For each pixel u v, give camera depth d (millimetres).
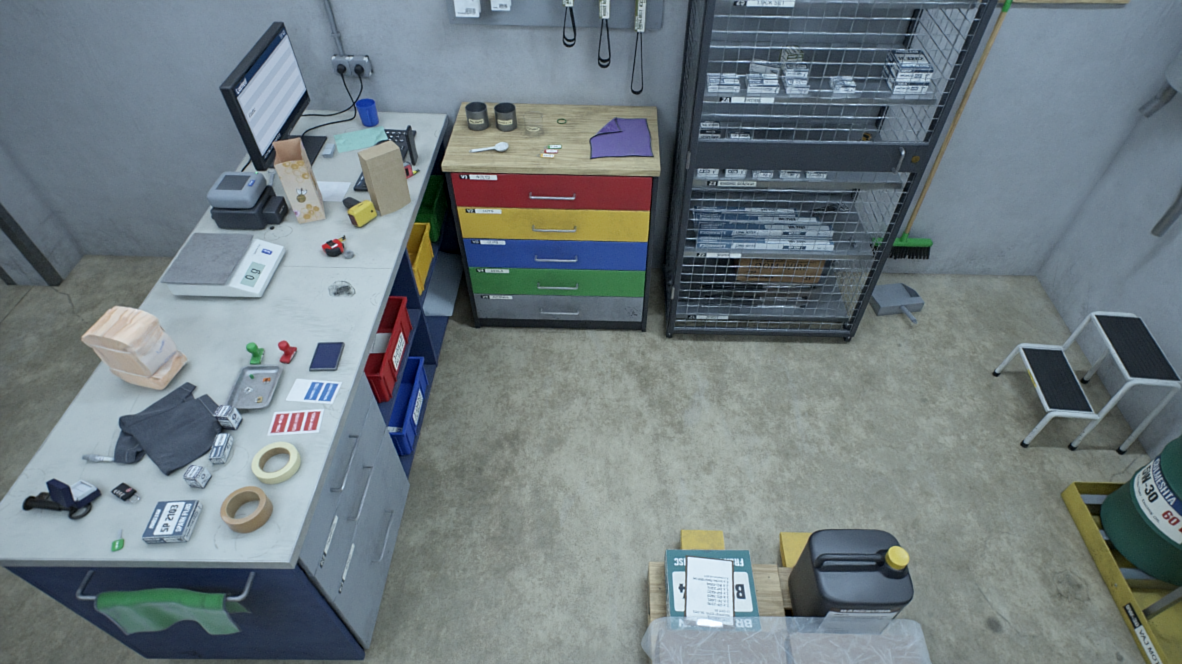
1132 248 3029
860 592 2009
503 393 3086
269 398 1904
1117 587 2471
